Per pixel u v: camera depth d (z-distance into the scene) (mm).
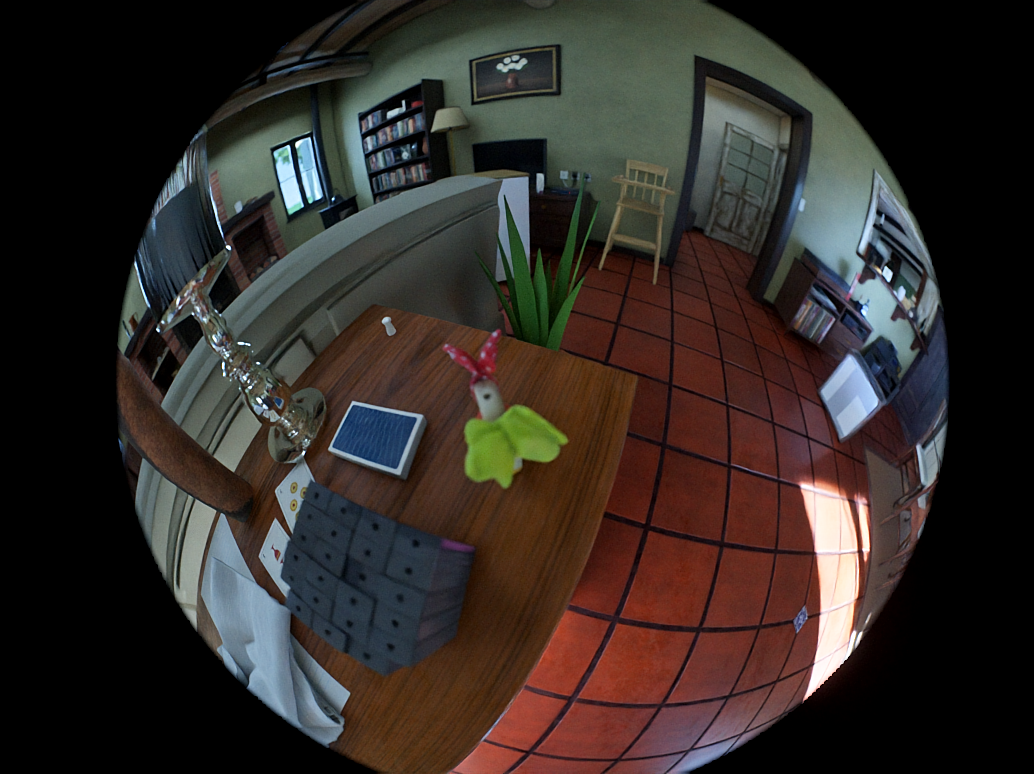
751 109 1089
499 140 1726
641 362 1292
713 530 733
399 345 303
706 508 796
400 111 1393
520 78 1132
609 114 1242
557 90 1170
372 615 72
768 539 644
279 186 1547
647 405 1121
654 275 1781
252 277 1578
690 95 796
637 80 881
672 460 943
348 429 210
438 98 1343
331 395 253
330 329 364
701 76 579
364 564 90
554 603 136
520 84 1188
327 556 89
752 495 791
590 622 580
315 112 1042
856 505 520
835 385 912
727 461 915
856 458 715
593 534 169
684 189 1486
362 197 2681
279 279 252
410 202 444
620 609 602
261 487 167
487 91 1293
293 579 73
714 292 1840
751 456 909
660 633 513
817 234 977
